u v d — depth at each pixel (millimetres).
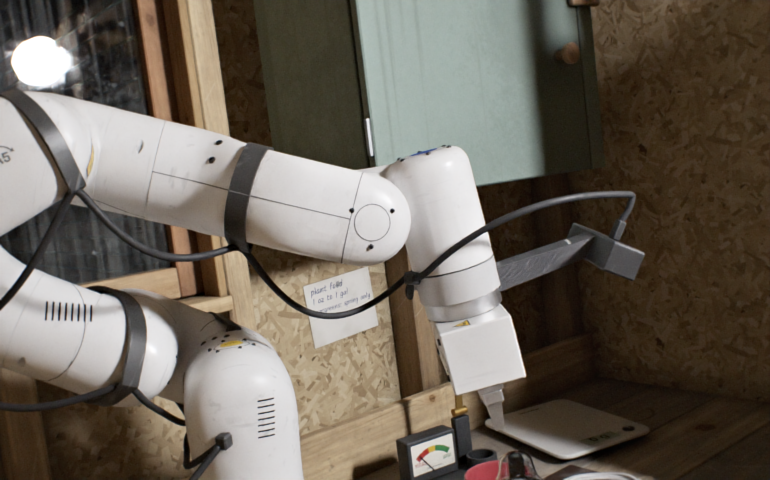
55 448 1017
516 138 1119
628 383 1499
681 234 1383
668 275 1415
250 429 673
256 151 630
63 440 1023
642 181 1426
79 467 1036
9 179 560
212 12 1084
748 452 1121
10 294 602
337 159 1022
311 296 1256
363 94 965
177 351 768
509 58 1110
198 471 658
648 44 1376
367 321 1324
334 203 624
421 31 1010
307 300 1251
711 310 1362
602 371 1559
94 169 628
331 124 1020
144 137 640
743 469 1069
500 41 1099
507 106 1108
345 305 1297
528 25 1135
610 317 1524
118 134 635
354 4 951
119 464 1068
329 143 1030
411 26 1000
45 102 572
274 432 683
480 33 1075
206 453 668
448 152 696
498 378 694
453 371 692
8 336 638
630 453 1169
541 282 1594
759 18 1226
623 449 1187
